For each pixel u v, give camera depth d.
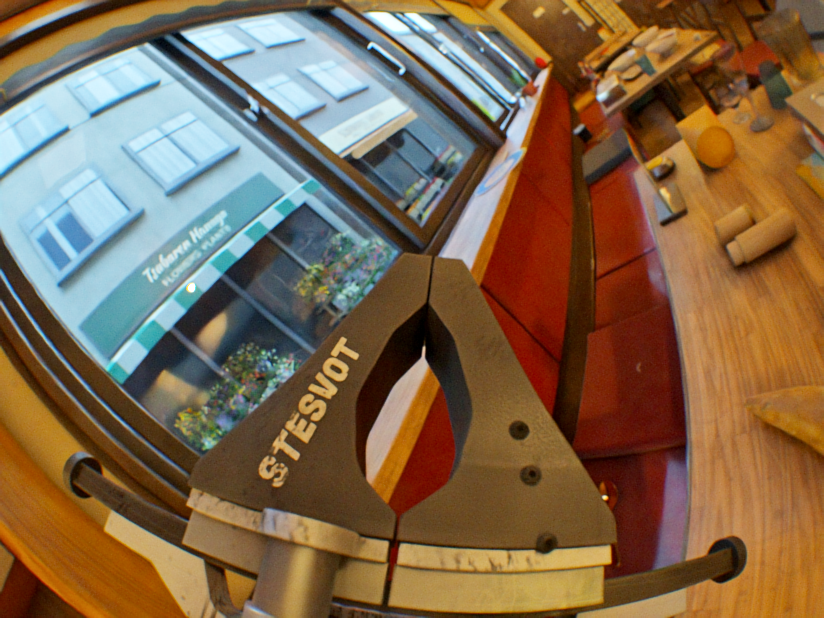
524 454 0.060
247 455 0.059
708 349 0.316
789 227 0.244
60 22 0.344
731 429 0.232
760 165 0.349
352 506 0.054
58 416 0.272
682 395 0.493
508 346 0.079
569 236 1.204
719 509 0.191
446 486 0.057
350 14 1.100
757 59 0.700
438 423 0.547
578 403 0.780
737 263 0.320
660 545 0.369
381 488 0.335
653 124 2.188
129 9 0.509
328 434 0.063
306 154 0.789
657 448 0.498
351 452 0.061
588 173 1.524
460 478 0.058
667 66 0.928
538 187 1.221
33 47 0.310
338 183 0.810
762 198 0.327
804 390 0.152
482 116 1.330
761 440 0.192
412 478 0.480
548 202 1.234
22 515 0.124
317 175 0.786
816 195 0.223
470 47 2.238
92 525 0.232
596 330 0.895
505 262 0.852
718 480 0.212
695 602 0.142
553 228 1.137
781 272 0.256
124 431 0.343
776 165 0.313
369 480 0.340
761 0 0.631
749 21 0.683
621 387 0.639
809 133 0.221
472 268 0.571
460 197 1.009
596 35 3.345
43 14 0.337
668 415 0.495
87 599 0.111
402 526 0.051
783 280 0.249
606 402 0.648
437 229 0.912
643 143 2.165
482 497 0.055
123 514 0.051
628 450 0.540
